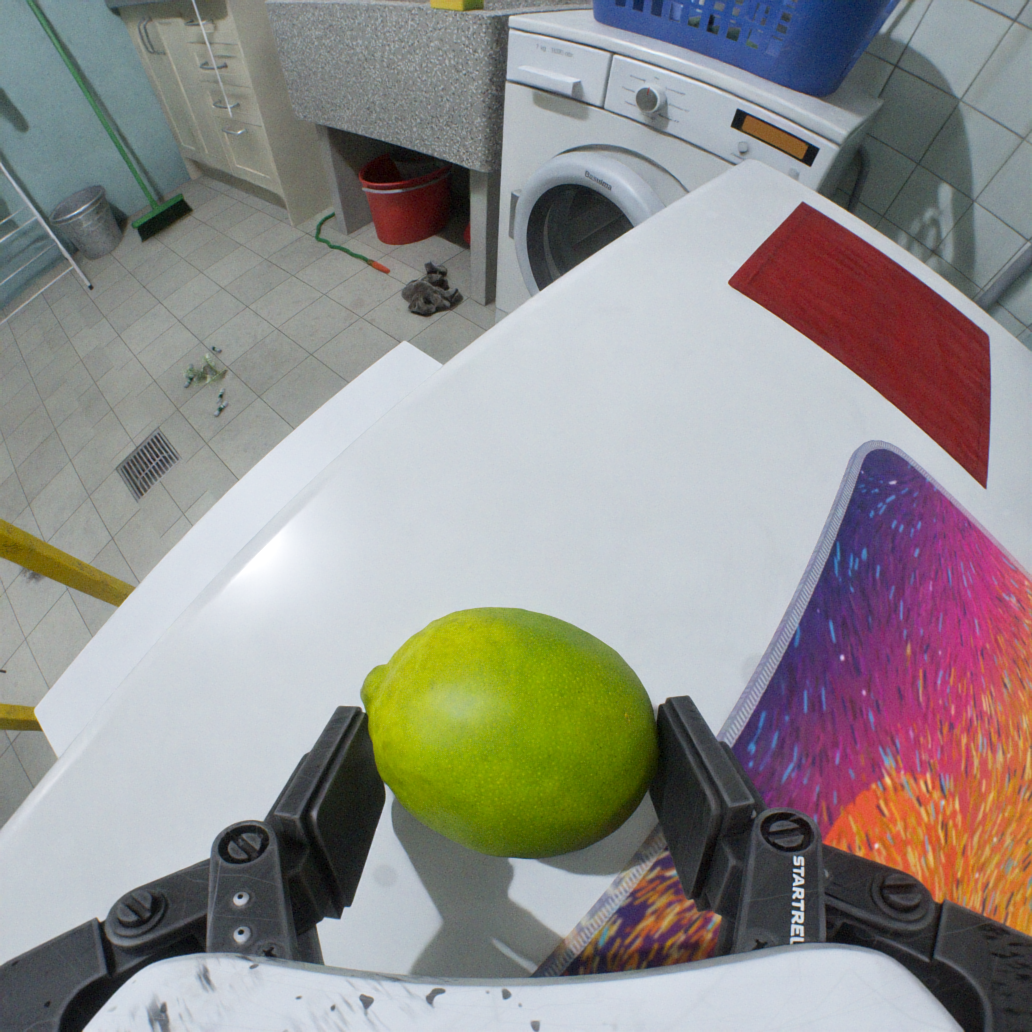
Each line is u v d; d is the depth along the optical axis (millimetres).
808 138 451
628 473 166
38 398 1173
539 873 112
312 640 136
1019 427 205
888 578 151
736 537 158
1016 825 110
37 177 1192
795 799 118
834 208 287
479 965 99
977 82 480
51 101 1052
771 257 235
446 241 1512
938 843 109
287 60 886
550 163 697
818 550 154
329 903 71
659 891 107
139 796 109
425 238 1511
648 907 105
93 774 109
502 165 824
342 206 1401
